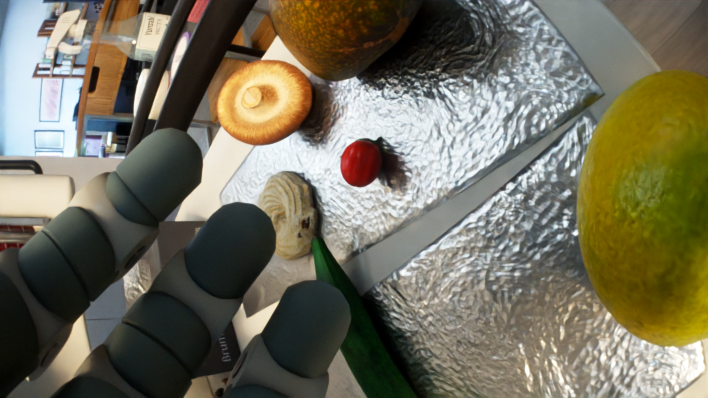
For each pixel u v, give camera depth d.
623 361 0.098
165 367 0.081
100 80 1.195
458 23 0.155
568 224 0.122
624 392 0.095
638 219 0.053
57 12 2.711
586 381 0.109
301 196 0.228
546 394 0.121
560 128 0.124
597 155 0.068
